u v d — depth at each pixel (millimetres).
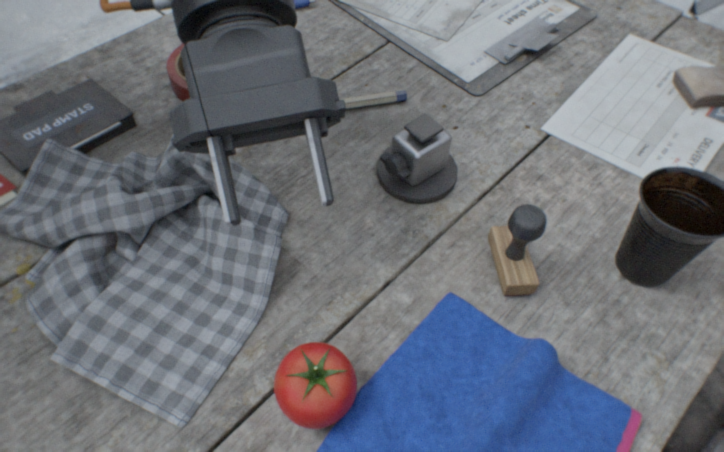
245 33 409
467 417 421
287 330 476
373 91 661
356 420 421
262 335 472
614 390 454
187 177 544
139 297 476
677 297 505
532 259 525
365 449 407
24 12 2048
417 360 454
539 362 436
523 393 421
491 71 681
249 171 581
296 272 510
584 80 678
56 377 449
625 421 431
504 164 596
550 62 698
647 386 457
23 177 568
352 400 412
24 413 433
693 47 716
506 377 435
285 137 456
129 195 488
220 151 411
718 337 484
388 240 534
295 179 577
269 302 491
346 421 421
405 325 481
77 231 486
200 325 474
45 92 641
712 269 524
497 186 578
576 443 417
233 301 489
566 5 761
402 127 626
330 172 584
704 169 594
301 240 531
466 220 550
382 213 553
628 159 600
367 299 497
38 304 464
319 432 427
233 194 417
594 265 523
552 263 523
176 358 455
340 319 483
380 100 638
